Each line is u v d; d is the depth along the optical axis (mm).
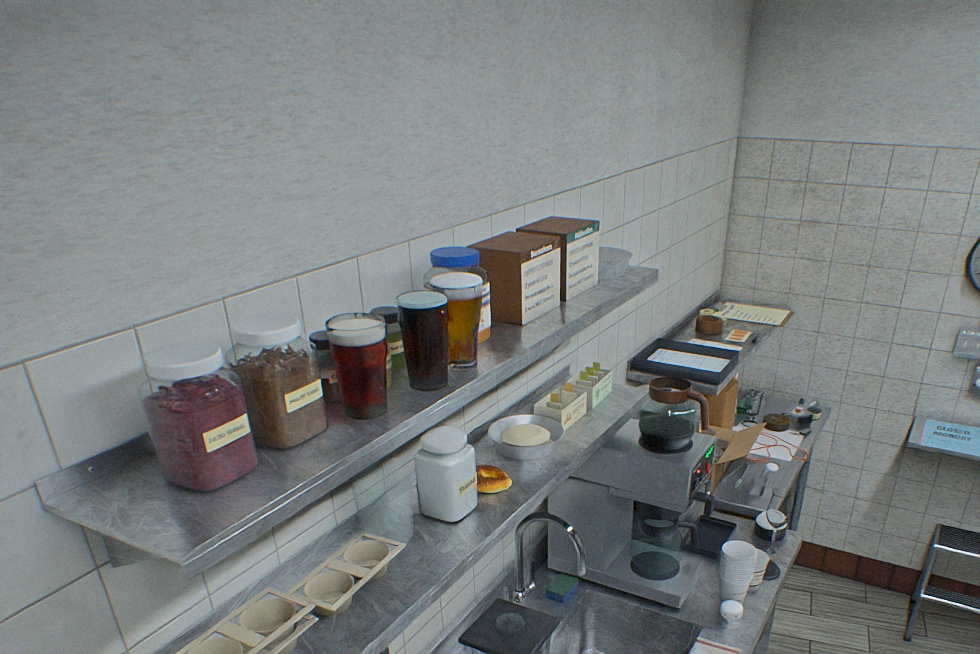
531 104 1774
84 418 1015
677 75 2483
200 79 1043
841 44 2891
